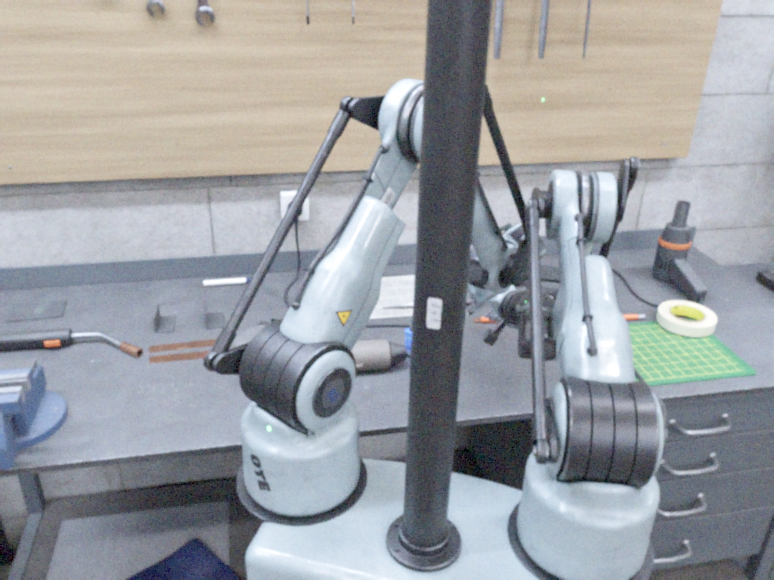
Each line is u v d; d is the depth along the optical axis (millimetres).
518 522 837
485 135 1786
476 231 1026
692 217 2072
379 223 840
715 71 1872
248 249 1840
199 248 1813
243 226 1809
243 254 1829
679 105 1855
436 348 680
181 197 1742
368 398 1383
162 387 1399
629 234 2039
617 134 1858
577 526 745
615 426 716
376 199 844
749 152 2008
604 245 1089
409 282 1836
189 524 1972
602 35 1727
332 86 1654
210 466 2139
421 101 842
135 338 1560
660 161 1963
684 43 1779
